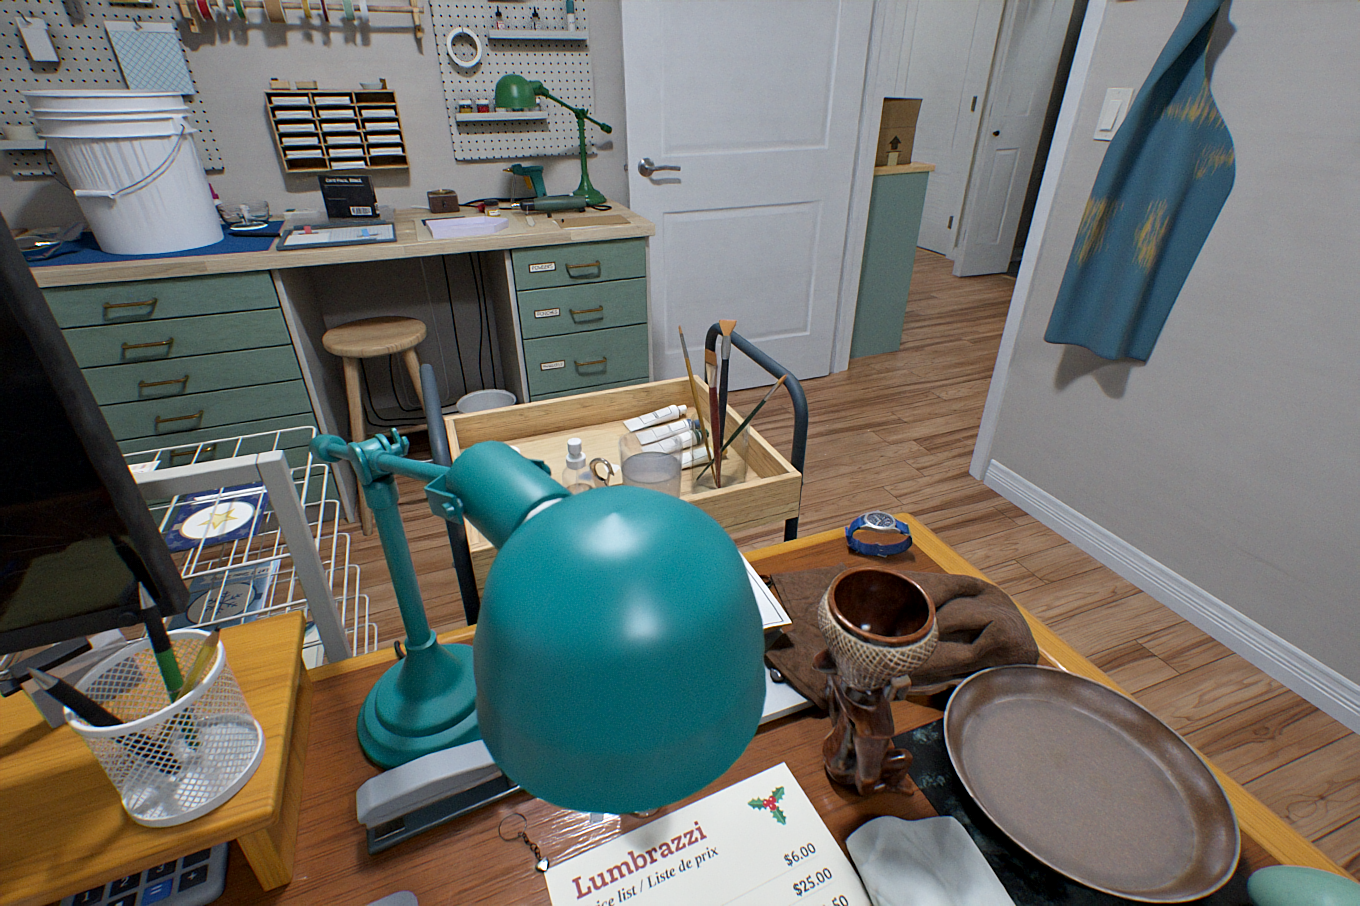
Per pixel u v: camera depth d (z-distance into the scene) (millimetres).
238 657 582
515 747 236
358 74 2112
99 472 424
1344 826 1297
